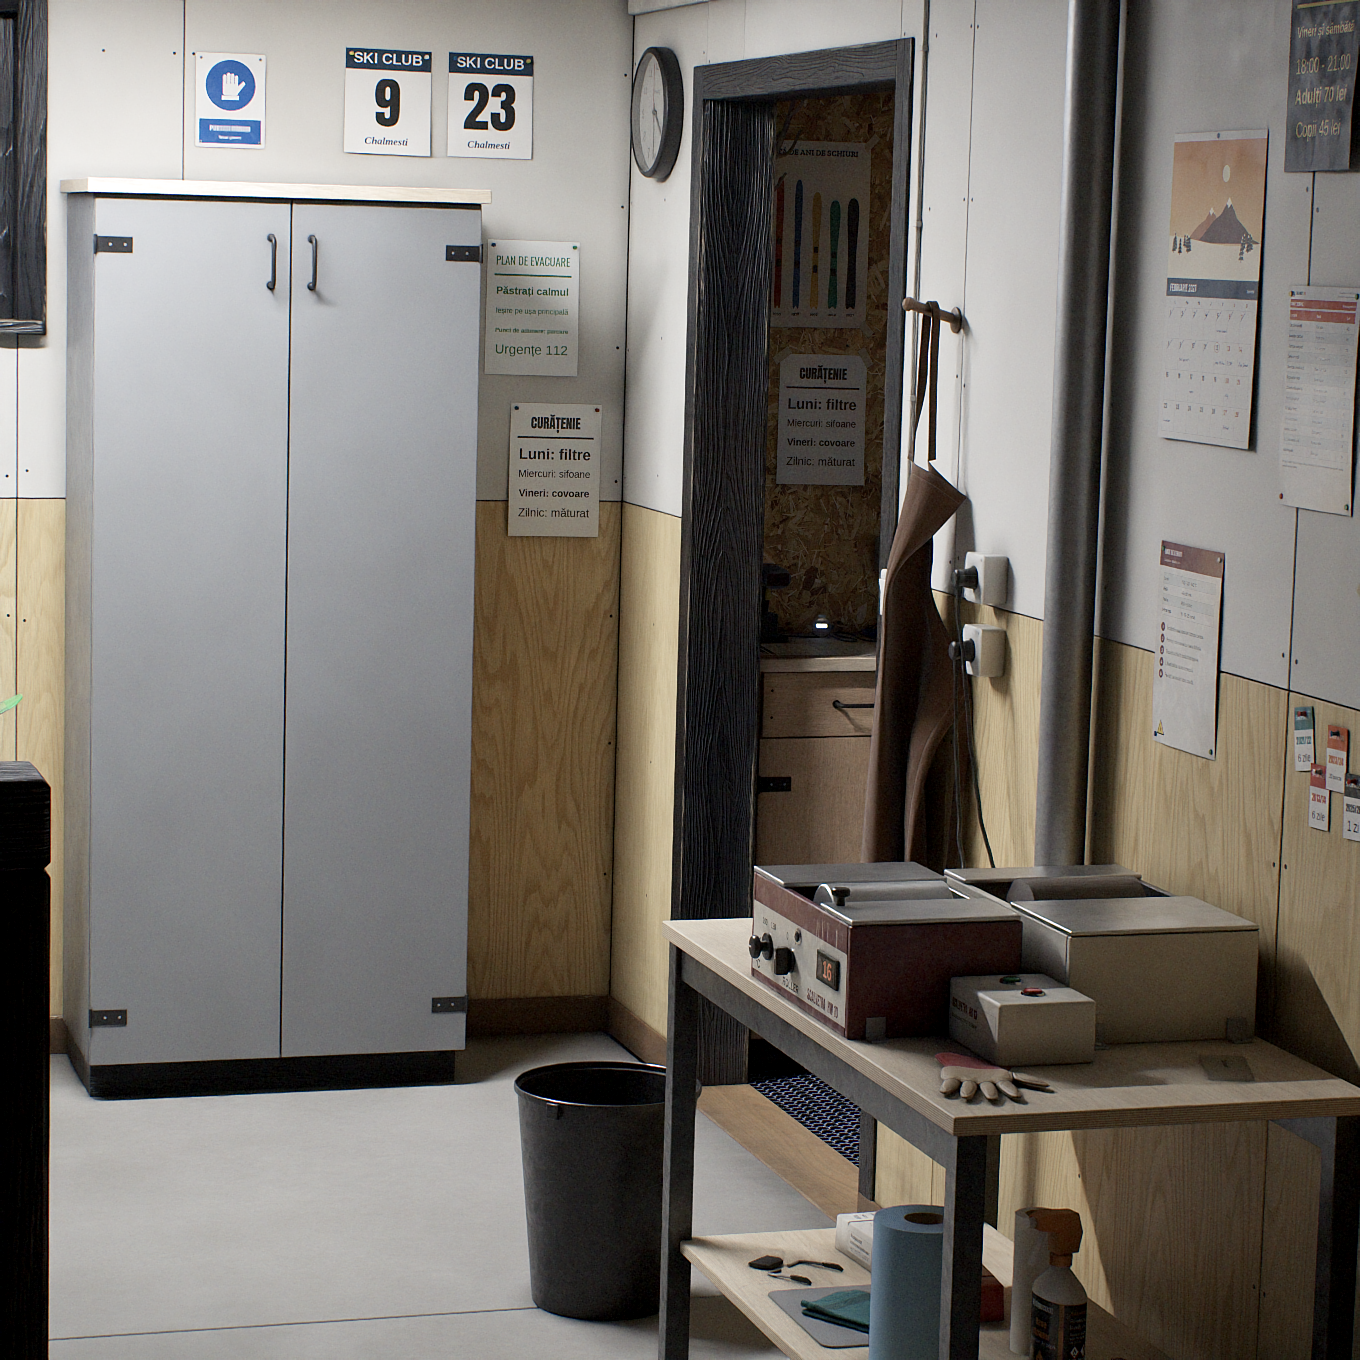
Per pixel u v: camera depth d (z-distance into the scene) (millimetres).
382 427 7226
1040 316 5566
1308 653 4700
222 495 7146
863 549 8068
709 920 5499
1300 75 4698
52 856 7605
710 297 7309
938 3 5979
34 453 7484
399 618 7288
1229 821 4933
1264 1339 4847
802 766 7573
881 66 6229
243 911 7269
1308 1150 4714
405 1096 7365
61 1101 7243
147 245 7038
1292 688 4745
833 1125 7241
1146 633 5194
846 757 7600
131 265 7033
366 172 7618
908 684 5978
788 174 7896
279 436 7166
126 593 7114
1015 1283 4988
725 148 7278
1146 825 5201
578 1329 5822
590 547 7875
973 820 5863
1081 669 5319
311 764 7272
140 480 7093
